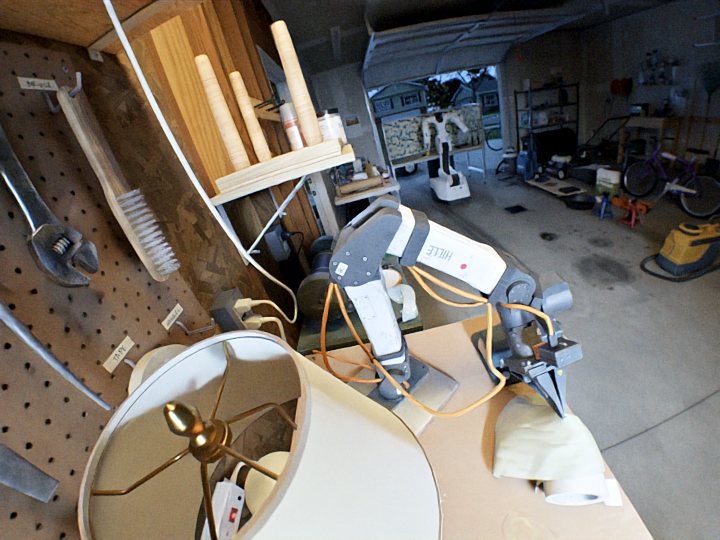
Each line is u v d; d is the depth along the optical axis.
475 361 0.570
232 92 0.777
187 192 0.474
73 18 0.191
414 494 0.144
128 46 0.171
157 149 0.402
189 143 0.504
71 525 0.129
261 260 0.938
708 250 1.173
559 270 1.851
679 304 1.164
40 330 0.167
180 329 0.354
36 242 0.151
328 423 0.115
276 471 0.161
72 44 0.231
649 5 2.133
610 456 0.758
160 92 0.421
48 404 0.155
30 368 0.150
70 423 0.168
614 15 2.670
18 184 0.141
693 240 1.185
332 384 0.153
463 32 2.624
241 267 0.630
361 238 0.309
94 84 0.272
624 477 0.672
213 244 0.531
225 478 0.355
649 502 0.561
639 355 1.049
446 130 4.443
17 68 0.153
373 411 0.179
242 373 0.218
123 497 0.109
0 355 0.129
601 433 0.848
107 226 0.265
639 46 2.651
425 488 0.160
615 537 0.212
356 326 0.859
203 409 0.205
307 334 0.888
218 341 0.177
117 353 0.242
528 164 3.619
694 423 0.676
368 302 0.385
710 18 1.539
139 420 0.142
